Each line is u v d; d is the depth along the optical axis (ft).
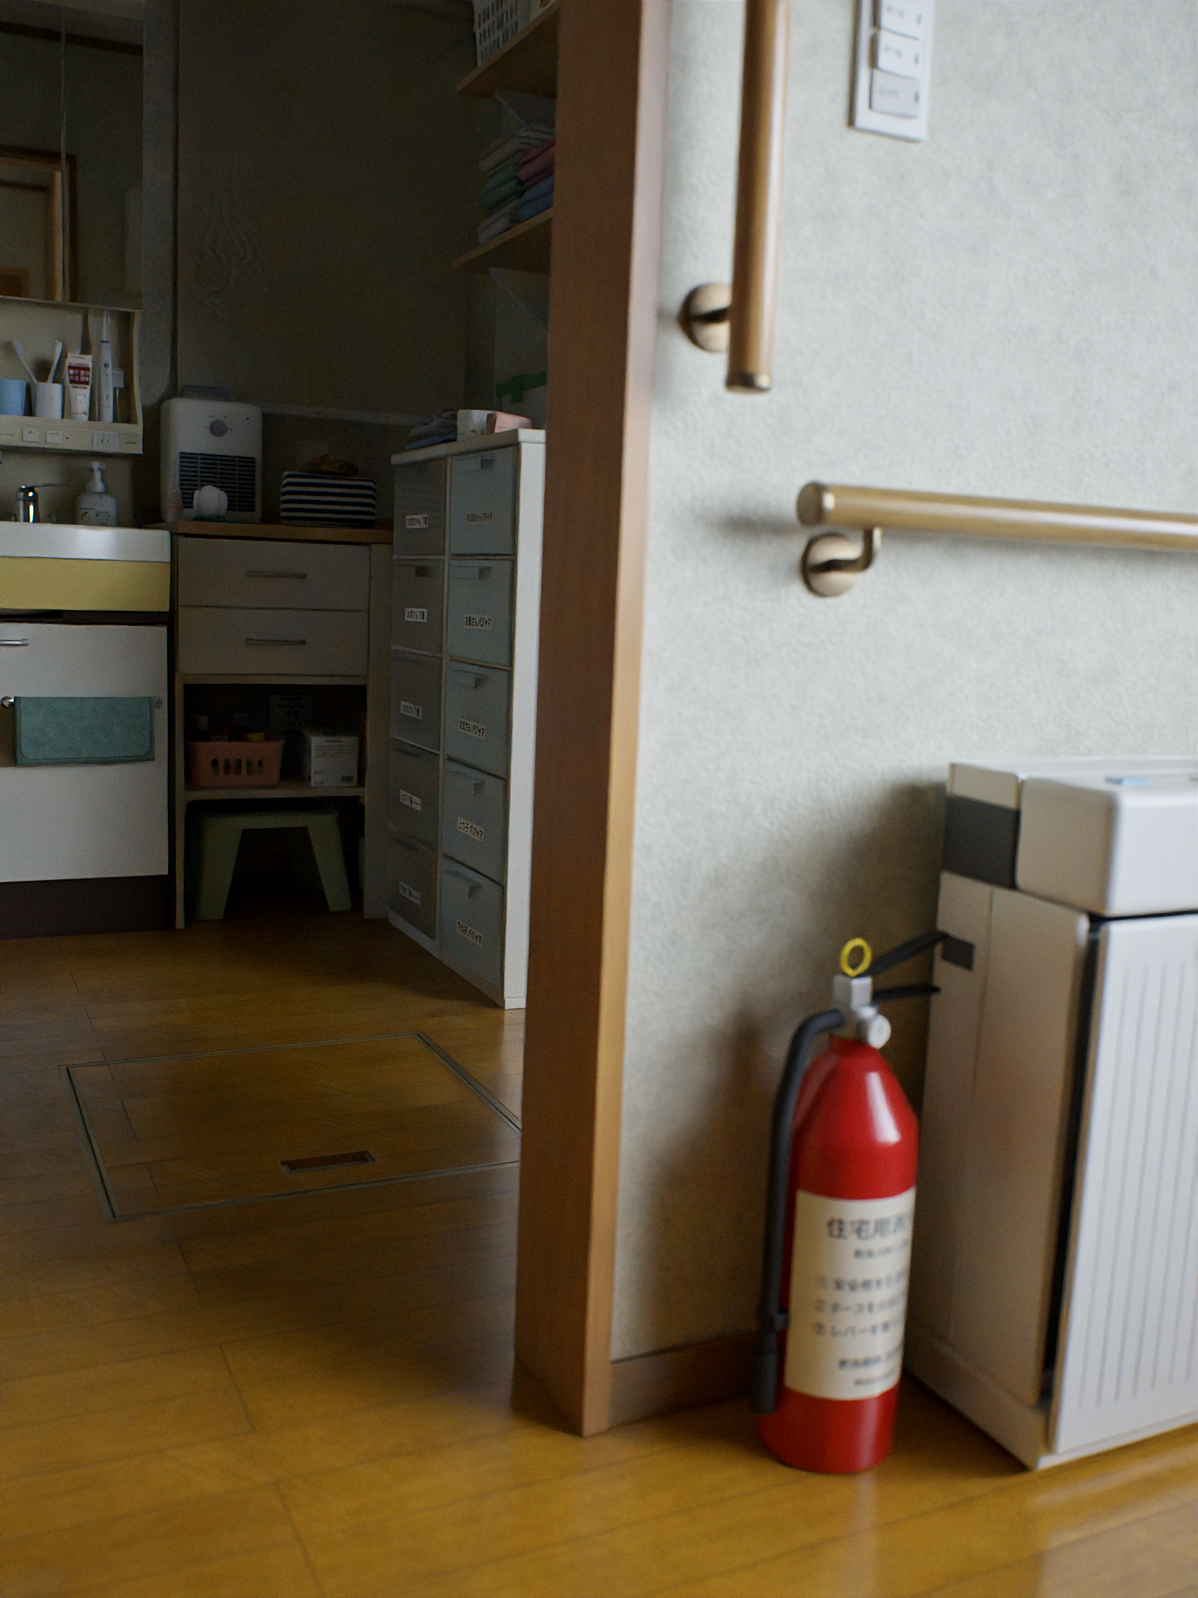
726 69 3.581
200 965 8.603
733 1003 4.022
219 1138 6.000
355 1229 5.215
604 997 3.798
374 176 10.536
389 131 10.535
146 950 8.885
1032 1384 3.846
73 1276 4.769
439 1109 6.440
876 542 3.747
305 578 9.397
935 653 4.133
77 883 9.120
